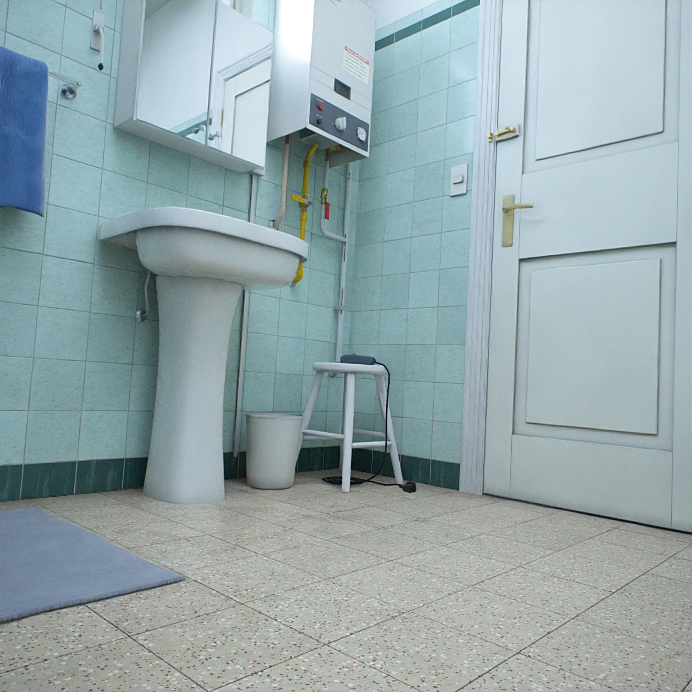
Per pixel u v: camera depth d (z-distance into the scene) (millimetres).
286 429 2040
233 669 772
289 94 2241
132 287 1912
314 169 2510
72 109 1777
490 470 2135
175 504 1717
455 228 2328
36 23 1703
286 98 2251
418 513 1780
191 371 1778
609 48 1980
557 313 2022
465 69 2362
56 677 728
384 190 2600
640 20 1919
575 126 2037
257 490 2000
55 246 1738
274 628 905
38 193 1602
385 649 855
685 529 1700
